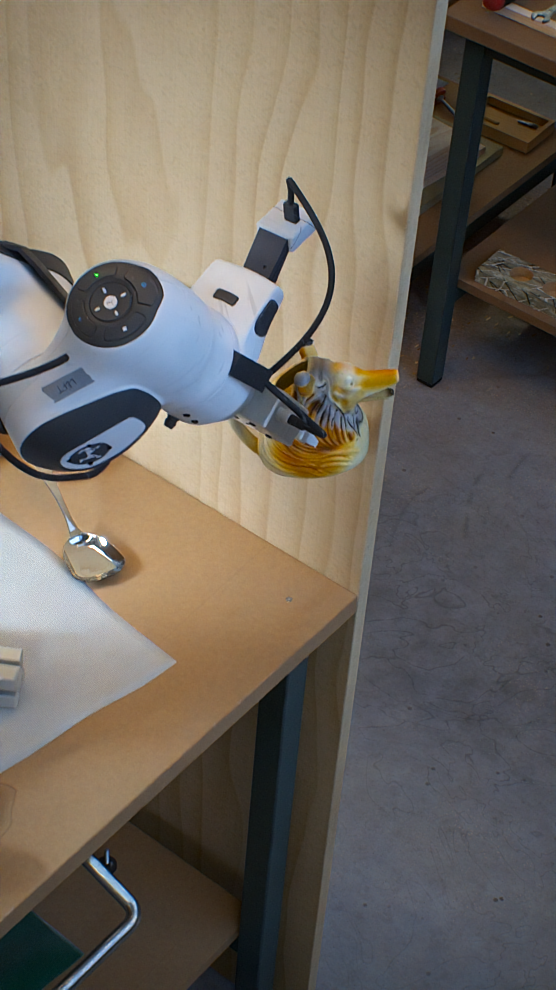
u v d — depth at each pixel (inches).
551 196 137.67
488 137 145.52
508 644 117.99
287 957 94.83
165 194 71.34
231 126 67.31
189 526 78.64
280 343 71.60
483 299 129.53
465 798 109.28
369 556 75.45
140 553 77.36
